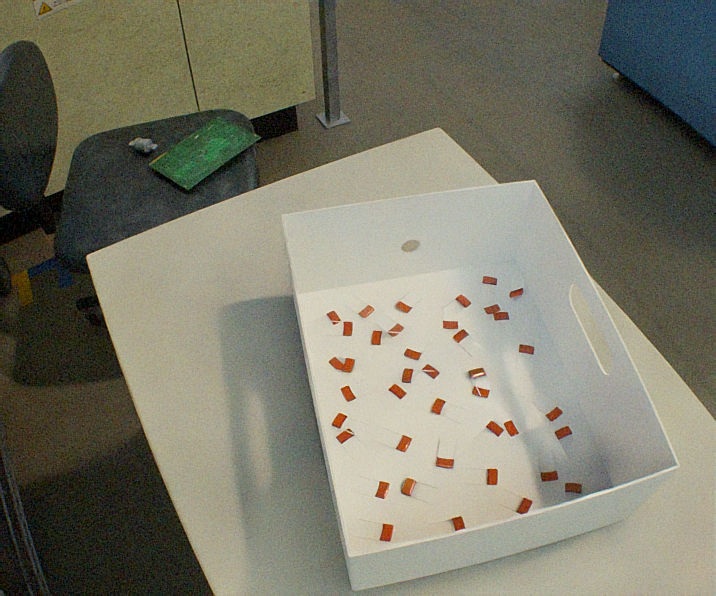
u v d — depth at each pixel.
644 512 0.506
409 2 2.689
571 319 0.570
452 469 0.541
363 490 0.531
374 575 0.441
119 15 1.404
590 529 0.494
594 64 2.358
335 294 0.666
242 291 0.674
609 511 0.456
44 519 1.229
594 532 0.498
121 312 0.659
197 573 1.172
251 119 1.930
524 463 0.542
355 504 0.523
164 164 1.212
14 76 0.948
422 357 0.615
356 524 0.511
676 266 1.660
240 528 0.512
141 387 0.600
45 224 1.224
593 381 0.542
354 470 0.543
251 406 0.587
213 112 1.344
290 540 0.505
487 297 0.660
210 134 1.267
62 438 1.360
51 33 1.335
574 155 1.965
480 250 0.669
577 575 0.475
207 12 1.528
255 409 0.585
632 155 1.974
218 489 0.535
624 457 0.496
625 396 0.484
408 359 0.614
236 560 0.494
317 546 0.502
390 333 0.629
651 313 1.558
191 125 1.316
